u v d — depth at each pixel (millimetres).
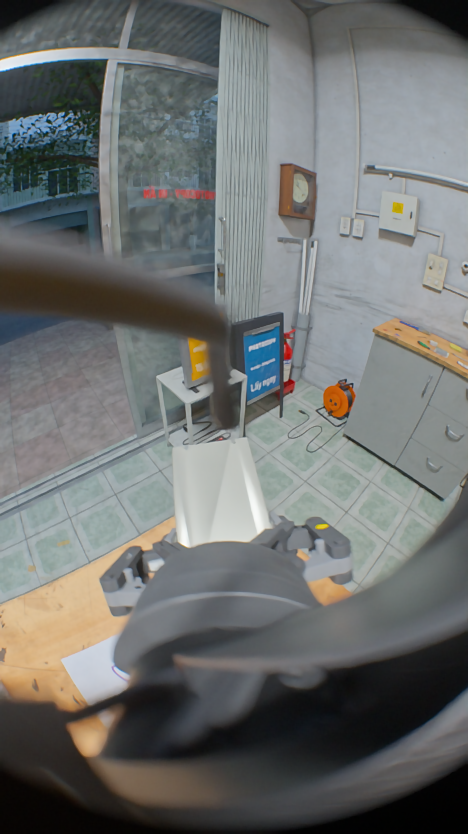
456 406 1035
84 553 1059
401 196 1024
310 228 1681
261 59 635
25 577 878
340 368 2013
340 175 1289
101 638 233
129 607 114
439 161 754
